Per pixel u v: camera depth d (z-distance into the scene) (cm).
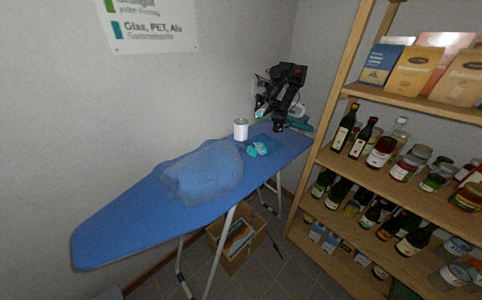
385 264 78.3
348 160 83.3
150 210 54.6
